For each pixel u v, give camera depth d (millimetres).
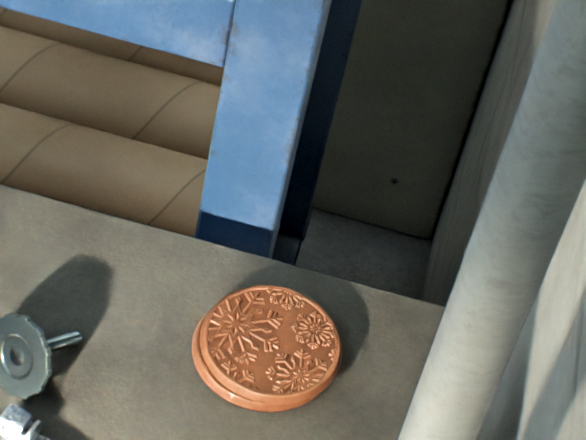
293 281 808
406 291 1879
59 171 1059
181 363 765
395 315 804
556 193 466
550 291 839
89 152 1061
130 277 793
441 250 1735
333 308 801
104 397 746
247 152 811
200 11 760
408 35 1726
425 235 1929
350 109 1816
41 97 1109
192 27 768
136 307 782
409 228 1927
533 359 835
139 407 745
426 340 797
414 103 1790
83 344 763
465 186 1637
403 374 781
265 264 812
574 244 800
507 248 485
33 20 1157
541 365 802
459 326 518
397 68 1760
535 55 1268
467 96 1767
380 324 799
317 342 767
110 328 772
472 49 1720
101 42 1157
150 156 1066
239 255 813
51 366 752
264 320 770
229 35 767
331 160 1877
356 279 1879
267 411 751
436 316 808
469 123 1796
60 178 1060
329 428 754
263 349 760
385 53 1749
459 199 1672
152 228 816
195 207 1057
